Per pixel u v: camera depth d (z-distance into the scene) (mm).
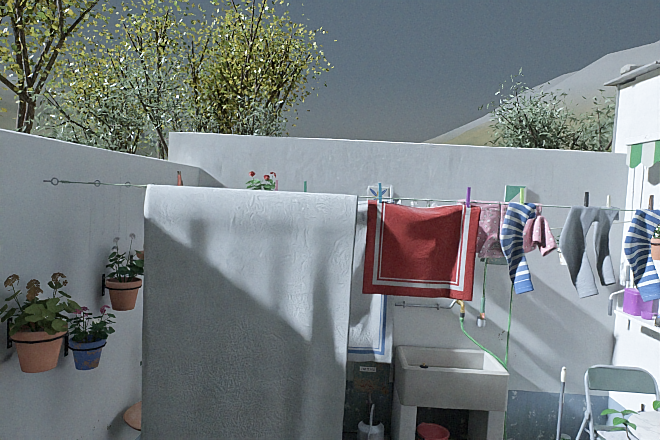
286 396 1701
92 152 2025
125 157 2335
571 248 1660
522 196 1651
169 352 1692
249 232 1664
